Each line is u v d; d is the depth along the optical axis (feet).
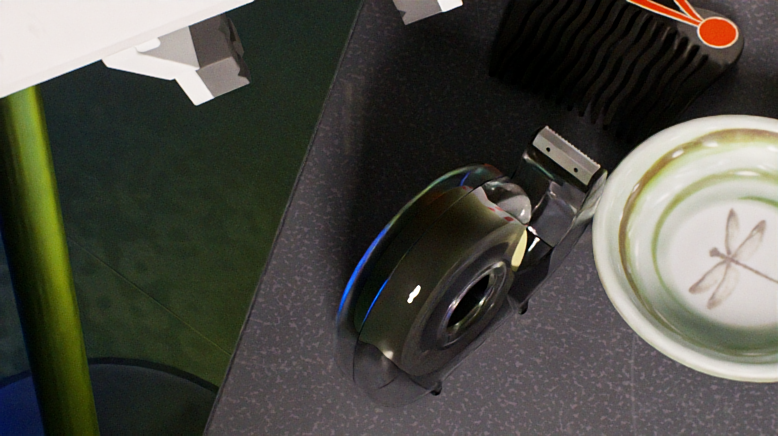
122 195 6.371
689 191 2.417
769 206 2.413
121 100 6.547
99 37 1.643
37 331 4.771
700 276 2.366
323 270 2.391
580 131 2.496
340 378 2.321
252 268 6.252
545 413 2.306
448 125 2.496
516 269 2.292
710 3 2.597
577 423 2.300
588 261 2.405
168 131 6.492
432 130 2.491
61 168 6.415
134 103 6.542
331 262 2.396
